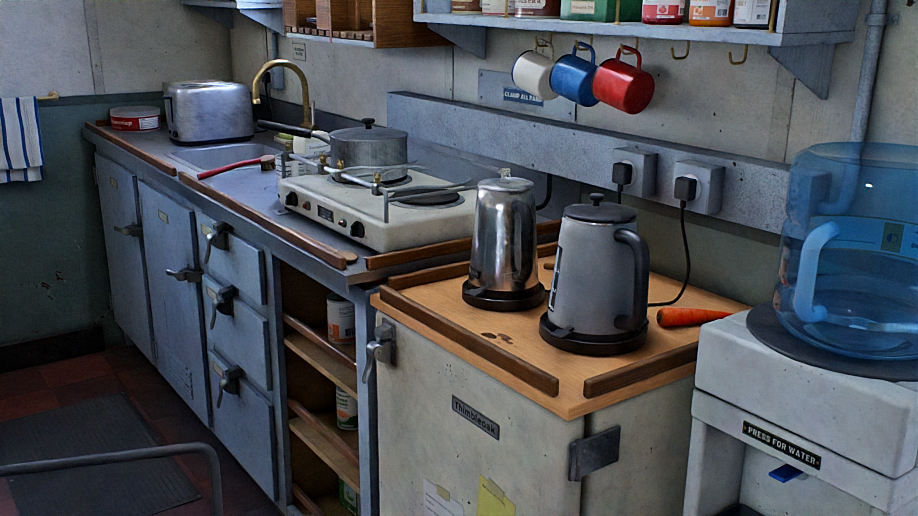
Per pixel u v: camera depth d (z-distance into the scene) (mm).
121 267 3152
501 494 1361
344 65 2694
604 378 1217
